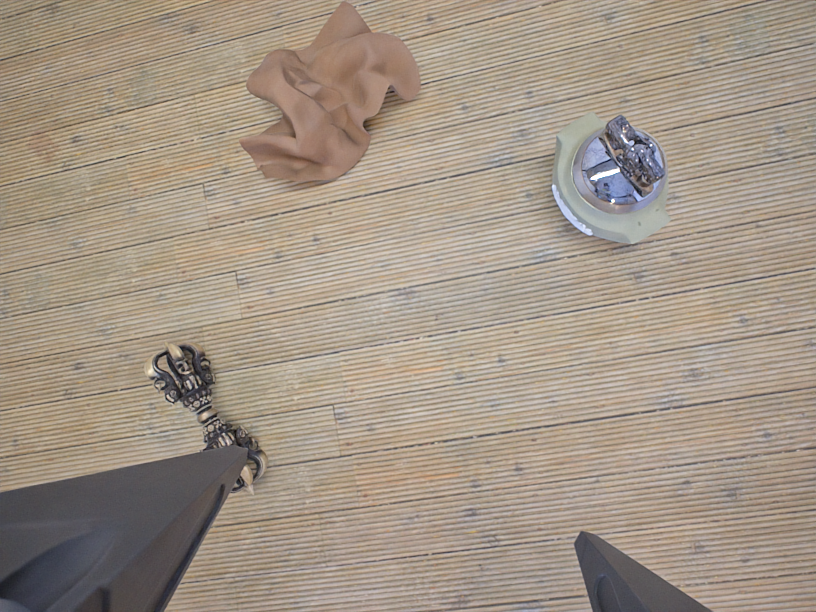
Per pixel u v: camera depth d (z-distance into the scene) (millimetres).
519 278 325
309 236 348
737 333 303
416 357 330
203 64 371
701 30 320
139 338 361
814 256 300
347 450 332
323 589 327
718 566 294
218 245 358
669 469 302
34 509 61
